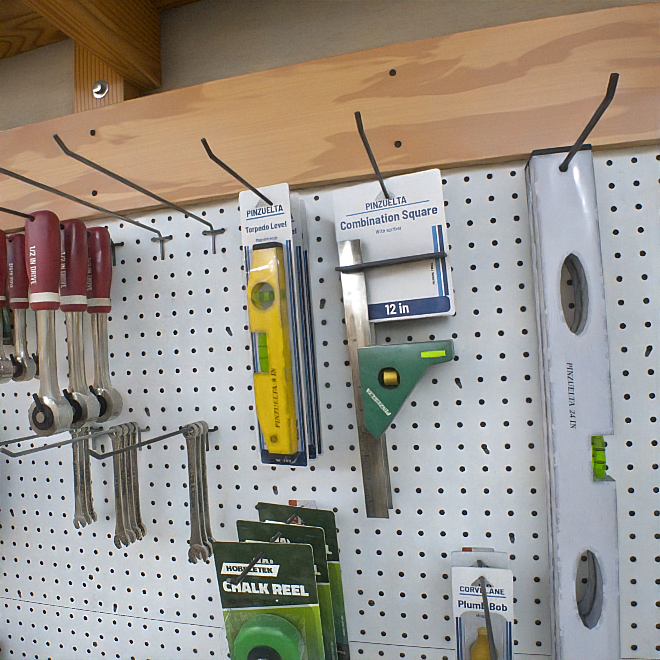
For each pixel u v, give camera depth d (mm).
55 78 733
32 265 510
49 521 674
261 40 648
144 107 612
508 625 465
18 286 595
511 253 523
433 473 543
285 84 565
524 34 500
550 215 455
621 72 476
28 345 682
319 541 475
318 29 628
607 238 499
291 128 563
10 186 667
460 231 536
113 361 646
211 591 611
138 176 614
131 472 605
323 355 575
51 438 672
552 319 453
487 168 529
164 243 627
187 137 597
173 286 624
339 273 570
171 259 624
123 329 642
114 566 647
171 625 626
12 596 693
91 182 632
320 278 581
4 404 694
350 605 567
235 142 581
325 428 574
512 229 523
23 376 591
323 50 626
